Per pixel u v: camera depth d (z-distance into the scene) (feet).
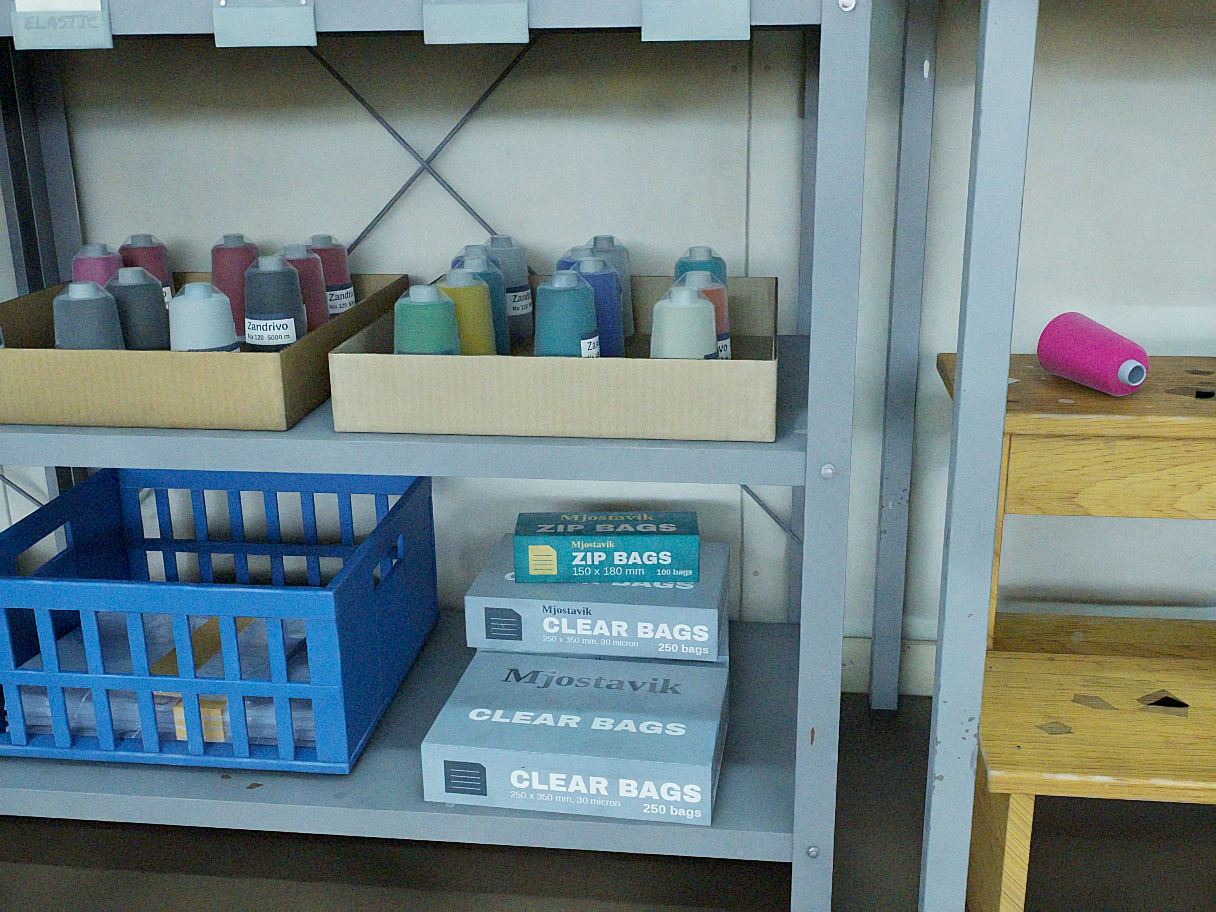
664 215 4.814
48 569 4.653
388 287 4.587
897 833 4.339
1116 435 3.732
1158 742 3.431
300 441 3.594
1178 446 3.756
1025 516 4.998
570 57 4.683
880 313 4.828
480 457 3.544
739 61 4.617
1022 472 3.835
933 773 3.227
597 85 4.701
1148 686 3.729
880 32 4.532
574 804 3.886
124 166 5.004
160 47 4.849
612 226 4.849
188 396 3.669
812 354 3.338
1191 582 4.998
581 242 4.882
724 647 4.516
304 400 3.792
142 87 4.903
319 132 4.874
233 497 5.101
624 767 3.814
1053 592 5.077
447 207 4.902
